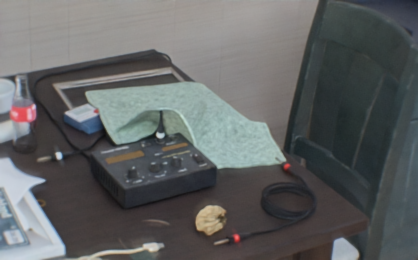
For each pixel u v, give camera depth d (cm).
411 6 296.6
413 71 225.6
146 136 220.1
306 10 293.5
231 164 215.4
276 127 307.3
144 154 208.0
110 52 265.2
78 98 240.7
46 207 198.4
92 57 263.0
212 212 192.1
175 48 275.4
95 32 260.2
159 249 187.8
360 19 244.5
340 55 291.5
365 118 244.4
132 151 208.9
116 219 195.9
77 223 194.0
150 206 200.6
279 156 220.0
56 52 256.9
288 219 198.5
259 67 293.6
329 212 202.0
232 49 285.7
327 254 206.2
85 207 199.1
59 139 222.6
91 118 227.7
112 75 251.9
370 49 242.9
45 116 231.8
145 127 223.1
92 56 262.9
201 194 205.5
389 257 298.9
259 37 288.8
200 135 222.3
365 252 244.0
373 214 239.6
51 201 200.4
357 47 246.3
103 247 187.4
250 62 291.1
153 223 195.3
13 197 198.4
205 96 243.0
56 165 212.7
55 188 204.7
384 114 279.5
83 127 226.2
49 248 183.4
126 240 189.8
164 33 271.4
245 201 204.0
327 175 309.4
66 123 229.3
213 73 285.8
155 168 201.4
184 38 275.5
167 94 243.0
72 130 226.6
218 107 235.6
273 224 197.1
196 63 281.2
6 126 219.0
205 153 218.7
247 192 207.1
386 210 241.2
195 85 248.5
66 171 210.8
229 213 199.8
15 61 251.9
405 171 285.9
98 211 198.0
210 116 223.5
